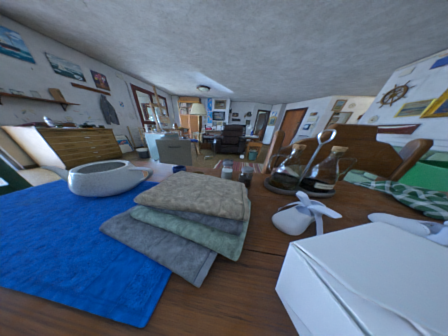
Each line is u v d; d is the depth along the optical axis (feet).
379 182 1.241
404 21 3.946
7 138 5.074
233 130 9.418
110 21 4.572
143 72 8.969
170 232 0.529
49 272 0.402
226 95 14.049
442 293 0.177
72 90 6.688
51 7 4.128
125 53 6.633
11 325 0.303
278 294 0.384
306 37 4.831
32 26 5.035
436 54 5.267
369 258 0.229
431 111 5.101
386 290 0.178
